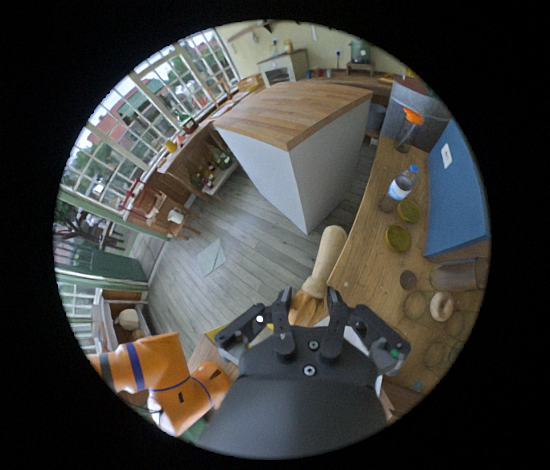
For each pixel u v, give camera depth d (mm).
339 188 926
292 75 913
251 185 1628
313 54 764
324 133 423
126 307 1442
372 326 72
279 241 1278
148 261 2006
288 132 384
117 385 118
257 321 117
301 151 432
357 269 317
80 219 2783
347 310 102
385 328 65
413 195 307
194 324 1297
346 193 1132
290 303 146
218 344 74
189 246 1678
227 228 1536
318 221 1138
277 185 786
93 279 968
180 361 297
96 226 3407
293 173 499
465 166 121
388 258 295
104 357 139
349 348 60
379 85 569
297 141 386
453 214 163
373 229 331
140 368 187
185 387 247
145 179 1194
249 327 98
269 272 1217
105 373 111
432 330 186
